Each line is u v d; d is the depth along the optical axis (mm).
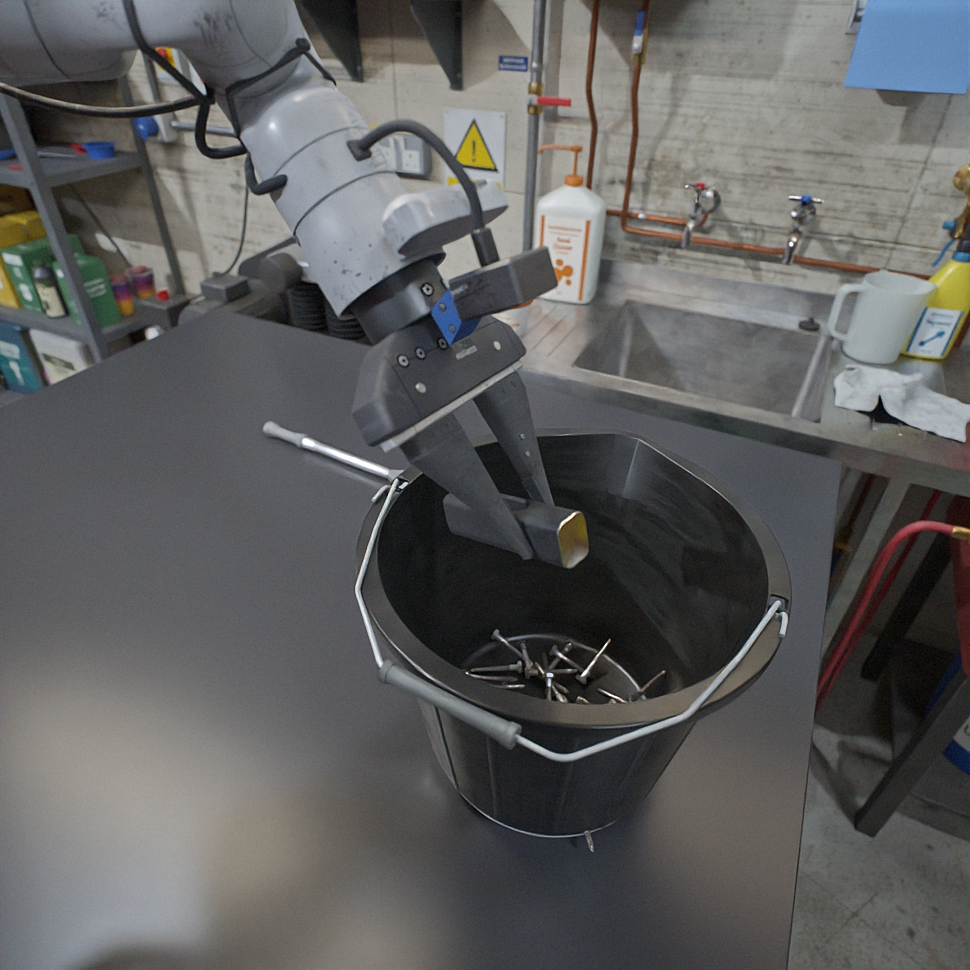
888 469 1091
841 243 1422
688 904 553
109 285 2206
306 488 1003
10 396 2727
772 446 1114
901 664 1629
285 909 546
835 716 1709
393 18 1582
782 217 1445
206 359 1343
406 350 365
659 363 1645
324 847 586
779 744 672
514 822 565
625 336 1640
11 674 728
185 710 694
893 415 1153
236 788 628
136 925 536
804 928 1320
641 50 1298
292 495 989
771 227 1470
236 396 1224
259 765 647
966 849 1447
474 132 1639
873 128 1293
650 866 577
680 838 596
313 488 1004
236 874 567
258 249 2164
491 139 1629
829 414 1172
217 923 538
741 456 1088
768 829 604
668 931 537
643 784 533
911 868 1414
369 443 357
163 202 2239
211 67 359
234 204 2107
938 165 1280
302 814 609
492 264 332
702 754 662
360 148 352
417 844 589
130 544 898
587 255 1496
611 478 654
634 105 1372
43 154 2068
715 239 1486
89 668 735
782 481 1034
